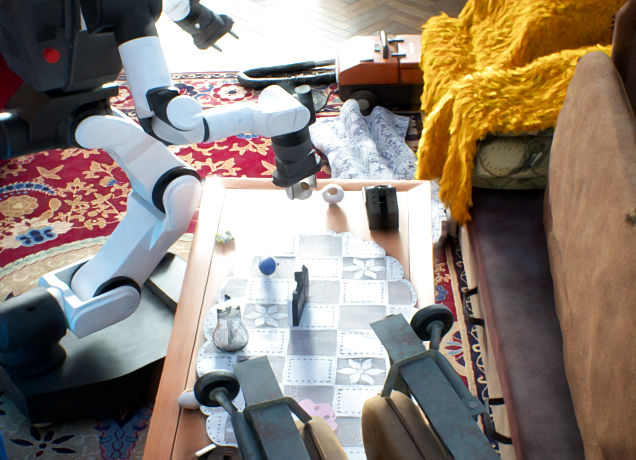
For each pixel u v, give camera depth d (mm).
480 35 3952
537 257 3200
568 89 3060
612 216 2473
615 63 3026
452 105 3487
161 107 2533
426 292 2887
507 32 3835
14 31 2667
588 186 2662
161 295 3401
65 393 3121
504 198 3431
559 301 2858
